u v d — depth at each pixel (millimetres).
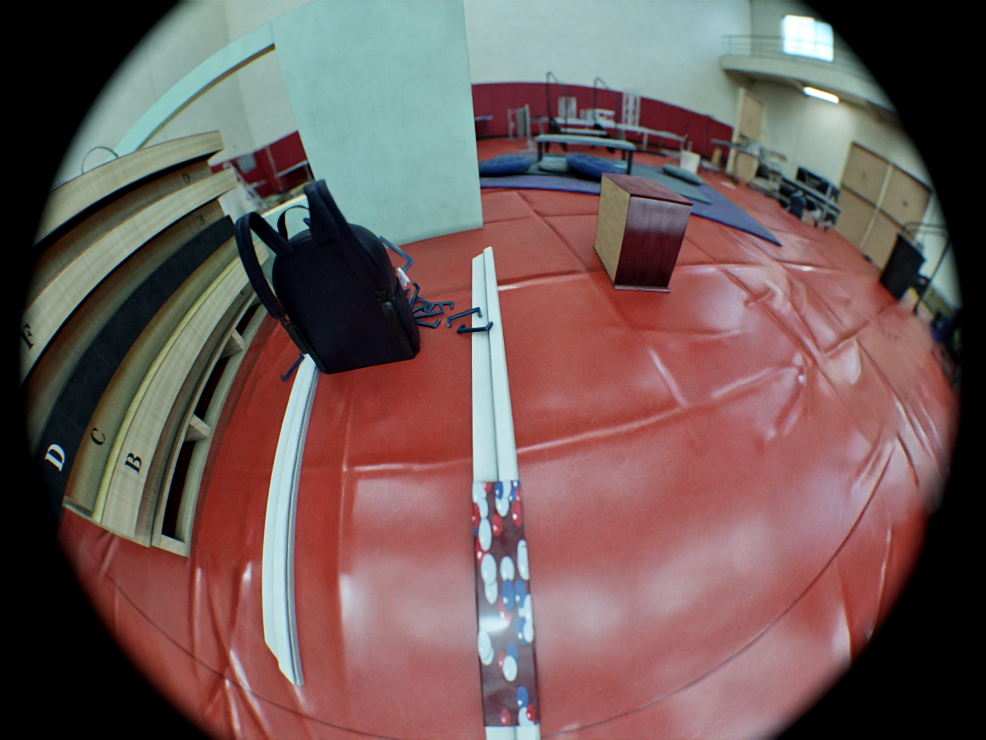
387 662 250
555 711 181
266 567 330
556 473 483
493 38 4380
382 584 353
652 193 631
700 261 992
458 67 654
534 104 6115
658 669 199
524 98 5948
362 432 572
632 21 3576
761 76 3242
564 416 564
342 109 667
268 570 327
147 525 220
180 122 1910
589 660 242
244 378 725
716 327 702
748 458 421
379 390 651
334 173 867
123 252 219
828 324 659
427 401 619
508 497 431
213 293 594
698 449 465
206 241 563
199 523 371
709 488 404
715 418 504
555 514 430
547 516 430
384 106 715
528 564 375
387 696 200
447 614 320
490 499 431
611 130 6799
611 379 616
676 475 440
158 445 349
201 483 451
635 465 470
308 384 642
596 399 584
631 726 127
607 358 660
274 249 409
